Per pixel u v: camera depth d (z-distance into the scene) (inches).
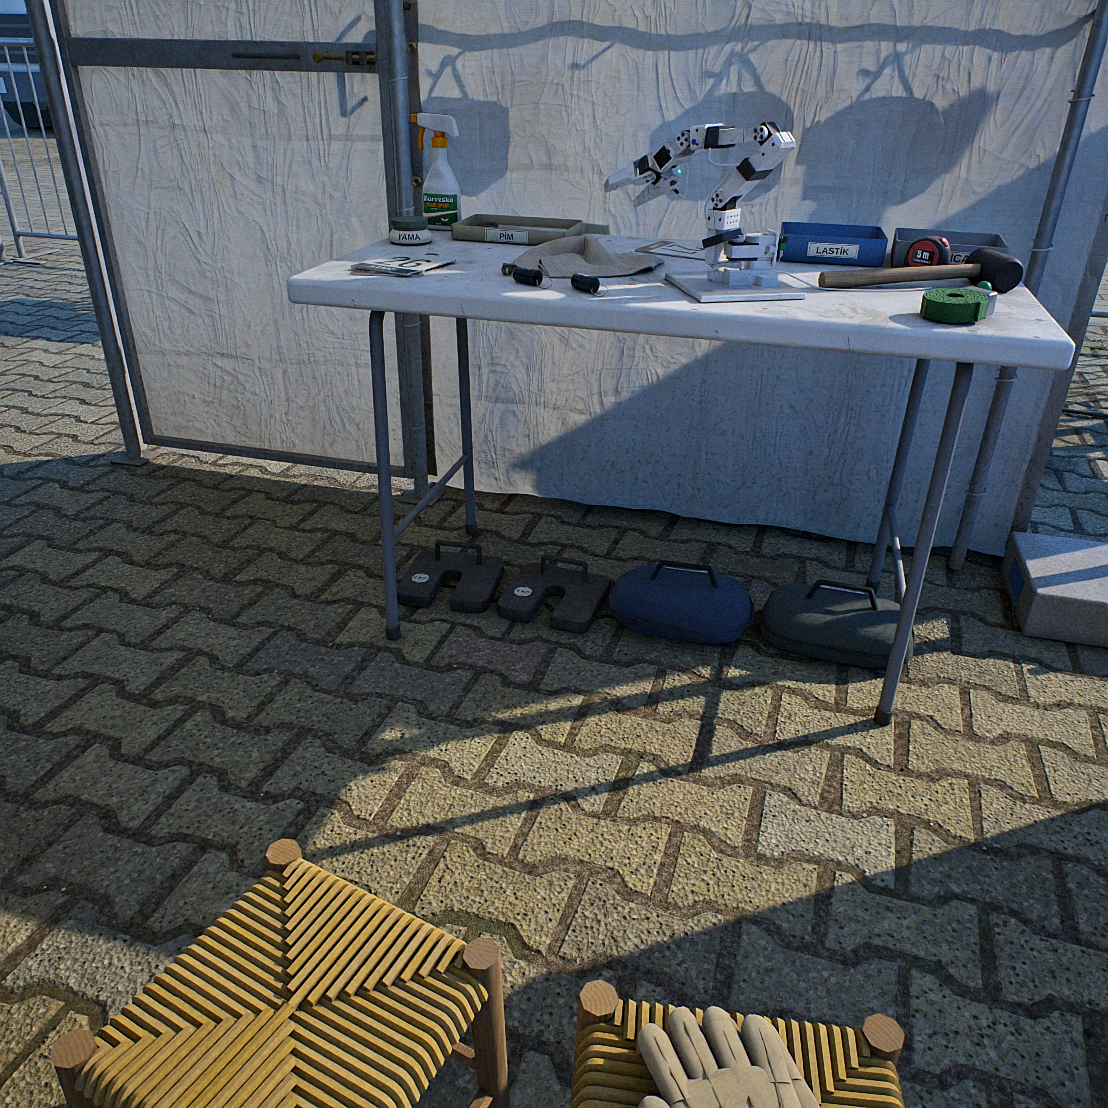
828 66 71.95
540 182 81.73
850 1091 30.08
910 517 86.15
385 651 73.02
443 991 32.83
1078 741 64.67
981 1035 44.99
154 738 63.30
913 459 83.57
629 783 60.21
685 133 56.17
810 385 83.97
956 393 54.89
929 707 67.76
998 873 53.99
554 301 55.75
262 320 94.81
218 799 58.20
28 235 199.09
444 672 70.69
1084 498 100.92
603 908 51.30
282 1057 30.50
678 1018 30.42
